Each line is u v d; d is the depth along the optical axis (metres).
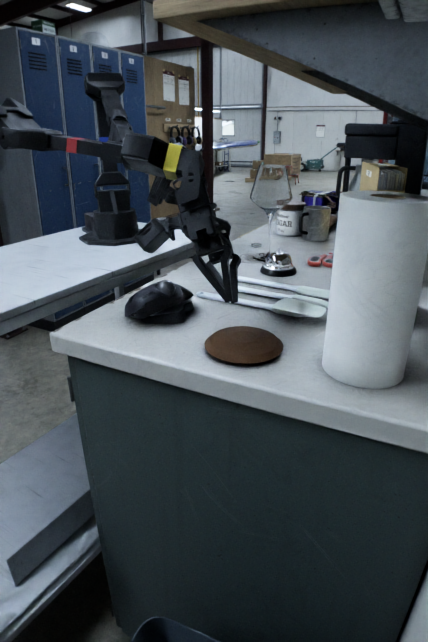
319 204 1.715
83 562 1.089
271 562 0.668
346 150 1.431
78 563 1.084
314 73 0.798
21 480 1.201
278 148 17.695
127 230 1.229
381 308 0.492
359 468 0.529
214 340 0.631
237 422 0.593
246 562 0.696
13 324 0.771
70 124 2.653
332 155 16.820
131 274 1.026
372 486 0.530
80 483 1.195
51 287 0.865
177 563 0.789
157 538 0.788
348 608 0.629
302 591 0.661
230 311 0.776
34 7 16.444
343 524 0.573
